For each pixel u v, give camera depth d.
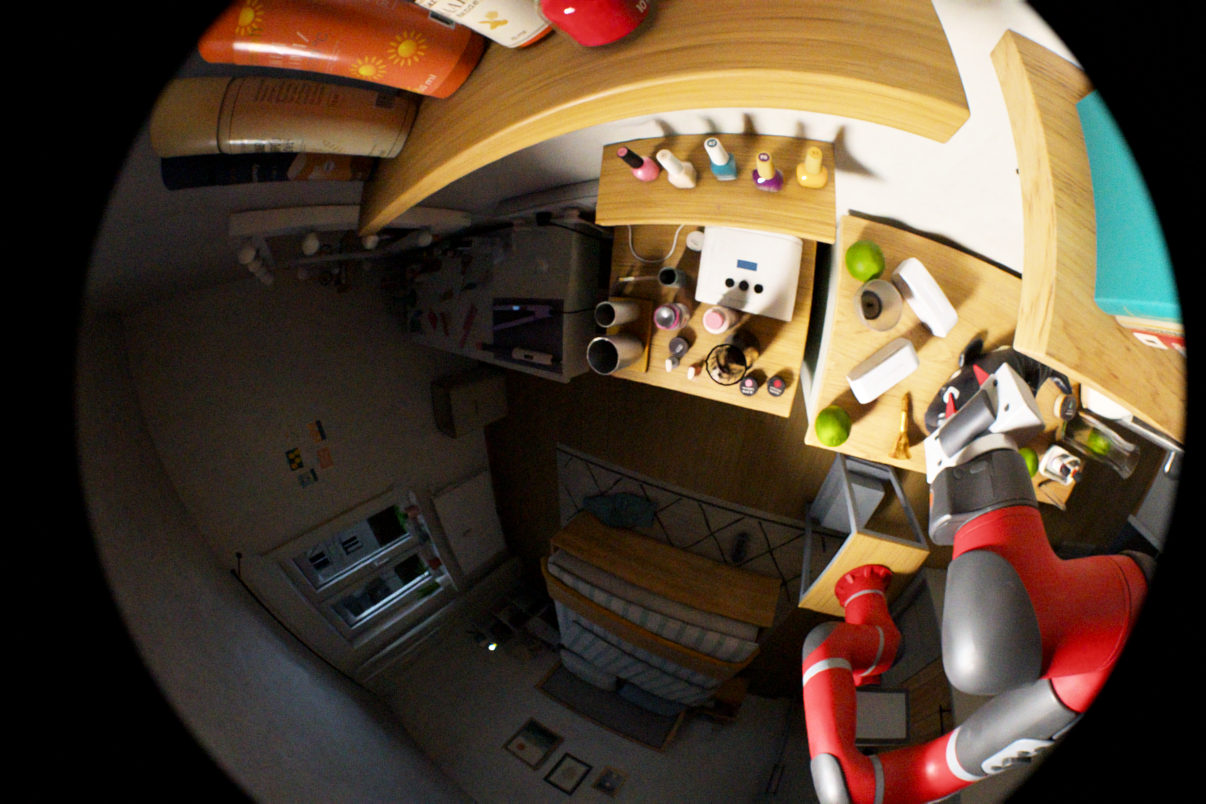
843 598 0.639
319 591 1.043
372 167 0.146
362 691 0.991
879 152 0.178
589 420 1.893
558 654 2.416
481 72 0.077
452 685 1.731
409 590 1.866
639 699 1.704
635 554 1.773
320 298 1.000
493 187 0.492
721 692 1.798
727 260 0.516
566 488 2.178
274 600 0.641
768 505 1.471
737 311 0.616
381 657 1.212
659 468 1.742
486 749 1.151
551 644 2.362
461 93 0.086
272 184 0.146
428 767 0.672
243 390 0.639
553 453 2.143
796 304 0.549
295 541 0.906
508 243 0.868
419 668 1.709
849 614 0.551
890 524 1.119
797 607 1.514
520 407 2.186
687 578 1.589
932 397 0.364
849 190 0.305
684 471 1.668
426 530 1.898
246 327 0.610
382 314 1.414
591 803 0.801
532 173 0.438
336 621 1.106
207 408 0.428
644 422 1.708
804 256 0.510
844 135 0.180
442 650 2.037
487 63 0.074
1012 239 0.142
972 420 0.141
